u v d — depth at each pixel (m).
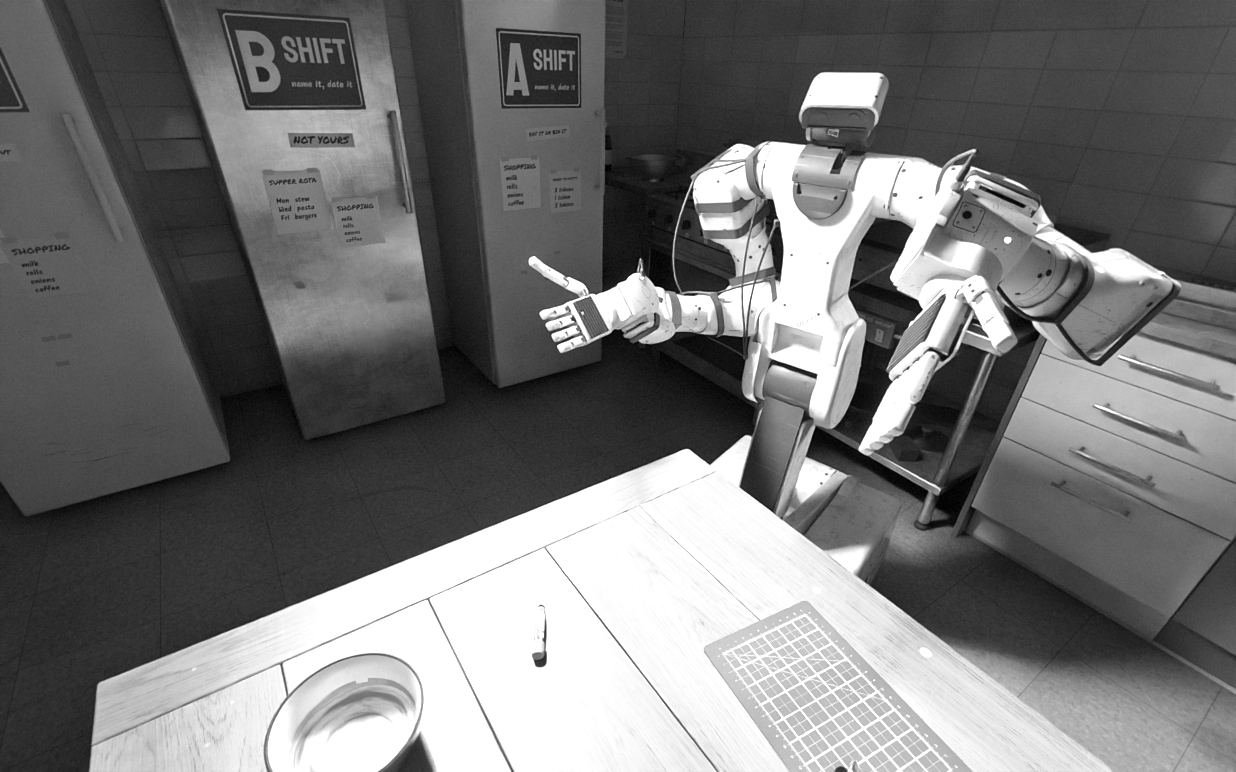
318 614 0.770
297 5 1.735
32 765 1.299
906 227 2.191
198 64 1.669
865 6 2.369
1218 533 1.438
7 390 1.749
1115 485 1.592
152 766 0.601
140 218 1.938
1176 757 1.398
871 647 0.754
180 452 2.100
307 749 0.605
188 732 0.632
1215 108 1.647
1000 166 2.128
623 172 3.163
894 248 1.944
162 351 1.930
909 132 2.362
